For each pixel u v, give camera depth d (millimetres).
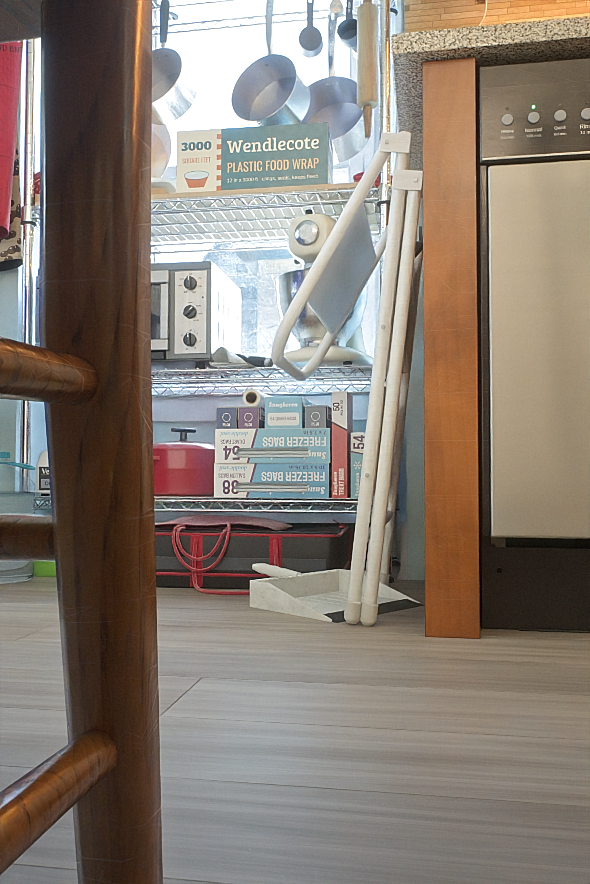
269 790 603
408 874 478
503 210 1168
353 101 2083
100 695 294
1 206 1879
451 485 1166
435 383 1176
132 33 285
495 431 1158
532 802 582
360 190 1268
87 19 279
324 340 1655
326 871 481
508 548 1227
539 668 980
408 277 1251
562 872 480
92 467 285
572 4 1763
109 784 298
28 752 684
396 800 585
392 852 505
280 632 1197
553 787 610
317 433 1783
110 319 279
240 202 1881
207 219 2003
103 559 288
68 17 281
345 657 1037
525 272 1159
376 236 2196
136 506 292
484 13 1732
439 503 1168
